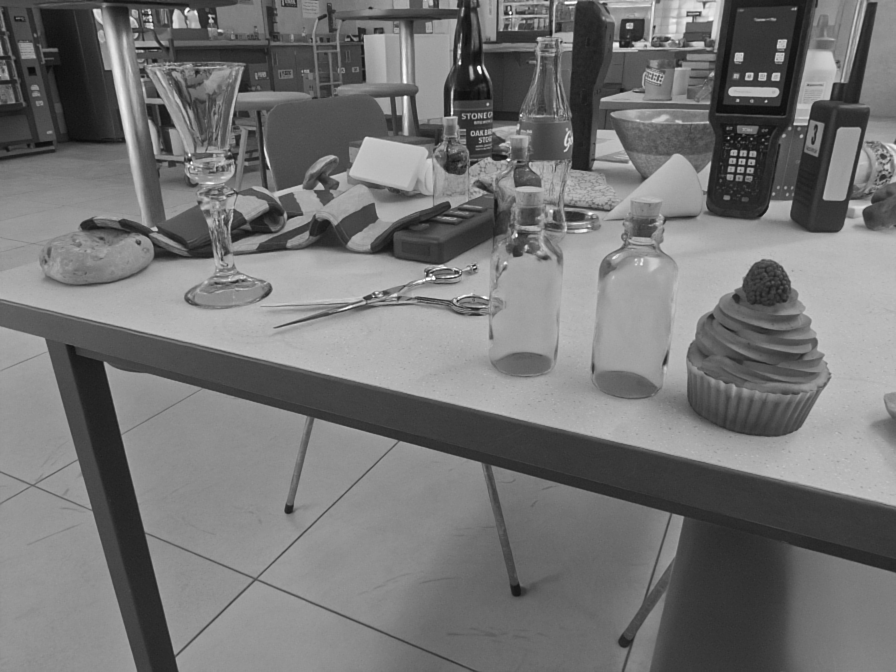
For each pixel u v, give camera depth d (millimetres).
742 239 626
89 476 616
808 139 647
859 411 335
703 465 296
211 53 4727
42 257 535
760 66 638
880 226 644
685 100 2101
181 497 1479
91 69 6647
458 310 459
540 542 1333
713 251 592
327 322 450
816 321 442
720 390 311
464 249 590
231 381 416
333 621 1156
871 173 698
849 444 307
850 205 700
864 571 639
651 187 681
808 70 1012
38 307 484
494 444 343
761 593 611
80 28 6512
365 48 6552
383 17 3026
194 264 574
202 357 420
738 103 659
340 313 465
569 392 356
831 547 330
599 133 1364
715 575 631
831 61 1008
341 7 10935
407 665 1072
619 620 1150
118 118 6849
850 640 564
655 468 307
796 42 617
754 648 555
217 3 1894
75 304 487
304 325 446
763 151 664
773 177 678
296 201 762
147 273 552
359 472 1558
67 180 5061
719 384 310
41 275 551
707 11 8972
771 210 732
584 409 340
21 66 5930
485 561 1285
